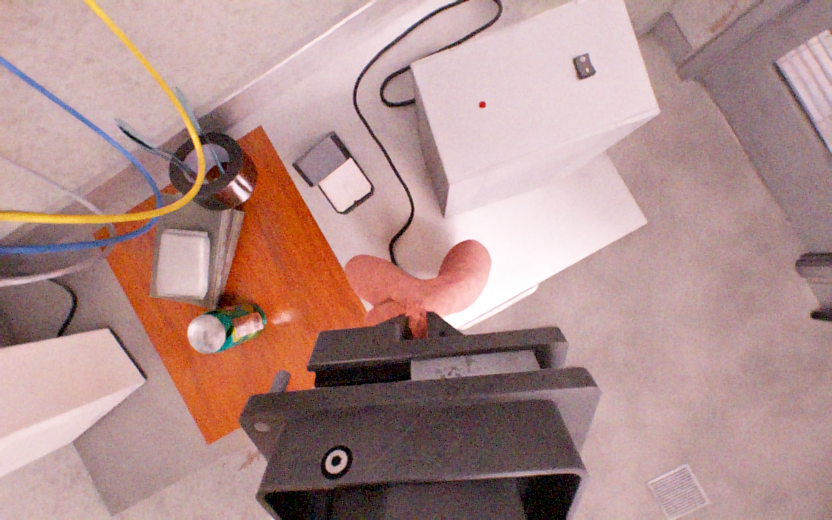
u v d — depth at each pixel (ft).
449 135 1.000
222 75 1.606
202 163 1.063
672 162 4.437
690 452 4.495
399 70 1.769
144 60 0.880
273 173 1.853
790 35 3.347
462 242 1.316
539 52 0.972
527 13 2.519
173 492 2.502
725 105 4.275
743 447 4.436
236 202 1.740
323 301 1.844
